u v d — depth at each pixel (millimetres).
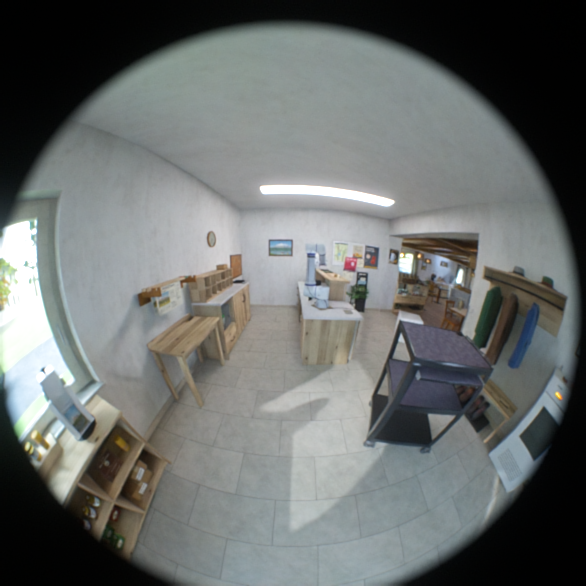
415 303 4210
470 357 585
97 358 623
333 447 1110
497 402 555
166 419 1209
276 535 392
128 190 672
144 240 1047
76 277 442
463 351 655
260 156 1276
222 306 2313
